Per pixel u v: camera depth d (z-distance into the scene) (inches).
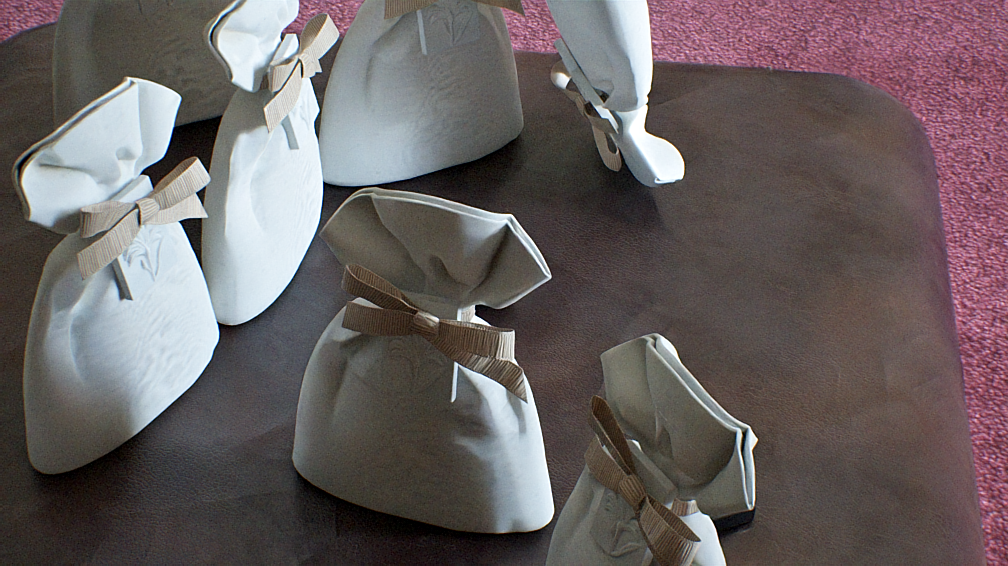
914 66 76.77
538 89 44.21
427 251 32.07
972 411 63.51
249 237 37.41
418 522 34.80
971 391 64.16
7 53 44.84
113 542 34.25
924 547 35.30
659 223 40.88
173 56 41.45
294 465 35.41
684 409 29.15
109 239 33.66
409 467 33.99
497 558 34.30
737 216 41.21
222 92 42.34
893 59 77.04
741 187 41.90
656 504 29.78
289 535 34.48
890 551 35.09
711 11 78.87
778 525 35.23
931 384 38.55
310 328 38.20
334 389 34.18
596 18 37.65
